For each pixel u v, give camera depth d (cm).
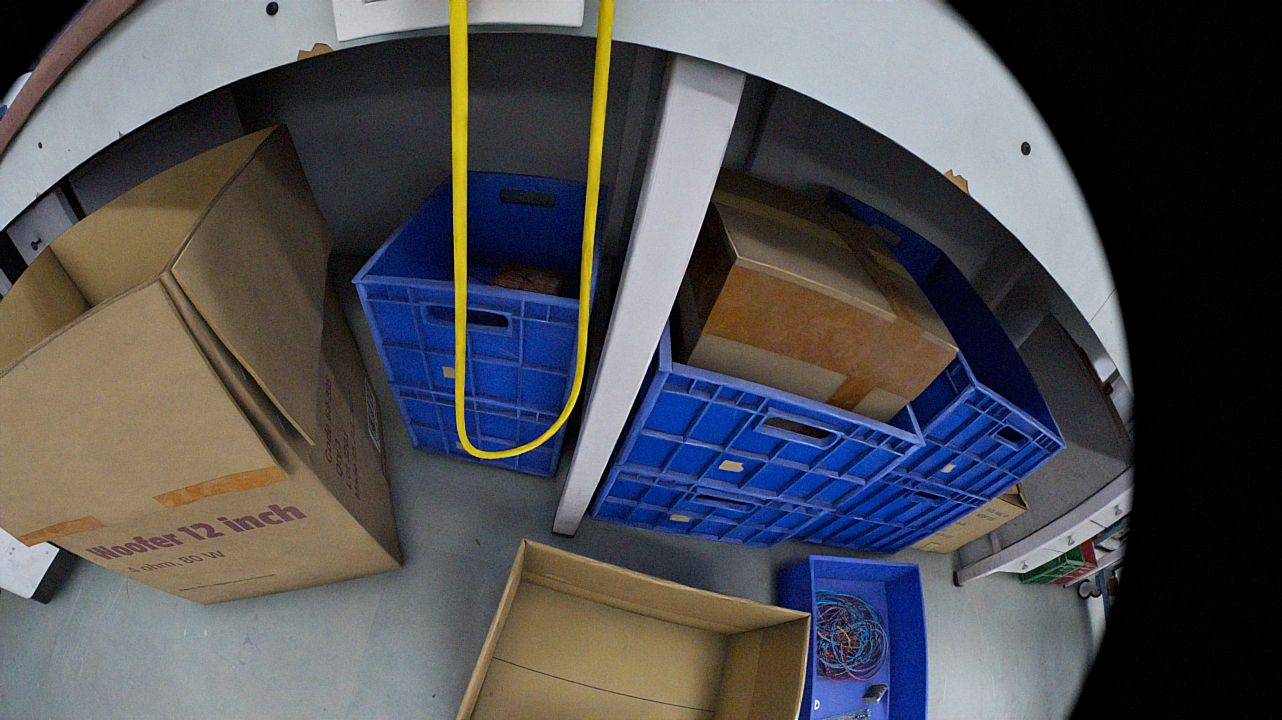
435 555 69.1
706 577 67.1
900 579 58.3
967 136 7.1
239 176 23.2
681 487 56.4
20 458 16.2
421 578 66.7
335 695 54.4
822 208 40.1
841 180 62.9
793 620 44.5
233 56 12.4
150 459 23.1
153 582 45.6
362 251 119.9
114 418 19.1
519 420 63.4
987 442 31.9
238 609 60.6
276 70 64.4
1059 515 31.7
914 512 51.8
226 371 22.0
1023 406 32.5
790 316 31.5
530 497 75.7
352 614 62.4
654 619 62.7
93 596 55.7
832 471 44.3
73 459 19.4
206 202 38.3
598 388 35.9
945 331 27.2
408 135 83.0
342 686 55.4
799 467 44.6
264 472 28.4
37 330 27.5
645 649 59.9
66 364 14.4
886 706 48.1
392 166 91.7
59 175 16.9
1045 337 37.5
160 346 17.4
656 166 18.2
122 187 41.6
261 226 27.1
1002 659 44.9
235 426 24.3
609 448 43.7
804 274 28.1
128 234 35.1
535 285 69.0
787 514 55.5
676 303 47.2
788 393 36.0
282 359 28.8
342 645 59.3
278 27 11.3
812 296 28.9
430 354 55.2
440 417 68.2
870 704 49.2
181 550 39.6
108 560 35.8
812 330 31.9
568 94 68.3
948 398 31.4
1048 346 36.7
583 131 75.7
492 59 63.3
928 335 26.5
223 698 50.8
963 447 34.5
